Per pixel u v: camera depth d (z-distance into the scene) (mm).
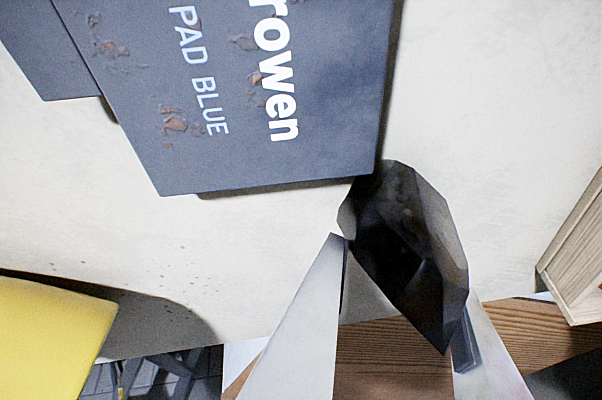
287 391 80
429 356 758
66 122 120
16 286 163
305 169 124
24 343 143
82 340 154
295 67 95
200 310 234
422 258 114
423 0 101
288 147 116
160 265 190
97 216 156
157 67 92
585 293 193
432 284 113
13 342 142
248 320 253
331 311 102
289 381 82
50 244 168
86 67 92
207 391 1745
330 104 105
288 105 104
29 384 137
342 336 619
